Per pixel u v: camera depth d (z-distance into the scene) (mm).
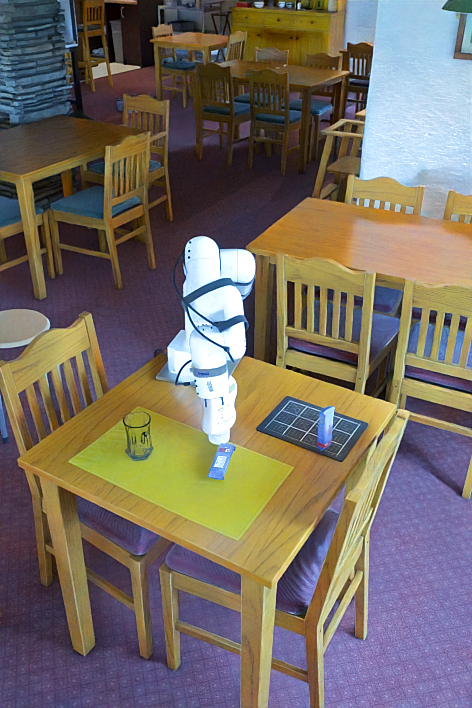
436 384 2647
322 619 1675
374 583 2282
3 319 2856
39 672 2000
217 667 2018
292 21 9176
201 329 1517
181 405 1860
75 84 7404
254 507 1534
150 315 3840
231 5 10000
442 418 3054
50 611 2178
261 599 1455
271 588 1372
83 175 4716
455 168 3449
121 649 2065
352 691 1959
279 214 5207
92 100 8550
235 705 1920
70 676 1990
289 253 2733
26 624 2137
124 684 1970
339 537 1477
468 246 2808
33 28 4416
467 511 2567
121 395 1897
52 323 3753
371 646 2082
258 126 5970
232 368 1999
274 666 1810
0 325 2813
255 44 9598
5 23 4248
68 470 1634
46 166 3693
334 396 1901
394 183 3186
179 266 4395
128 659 2037
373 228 2968
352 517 1434
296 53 9341
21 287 4123
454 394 2492
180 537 1459
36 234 3810
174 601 1858
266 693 1681
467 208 3083
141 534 1852
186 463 1658
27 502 2589
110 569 2322
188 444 1719
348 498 1417
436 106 3367
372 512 1841
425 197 3594
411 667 2024
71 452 1690
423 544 2428
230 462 1662
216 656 2048
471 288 2226
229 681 1981
